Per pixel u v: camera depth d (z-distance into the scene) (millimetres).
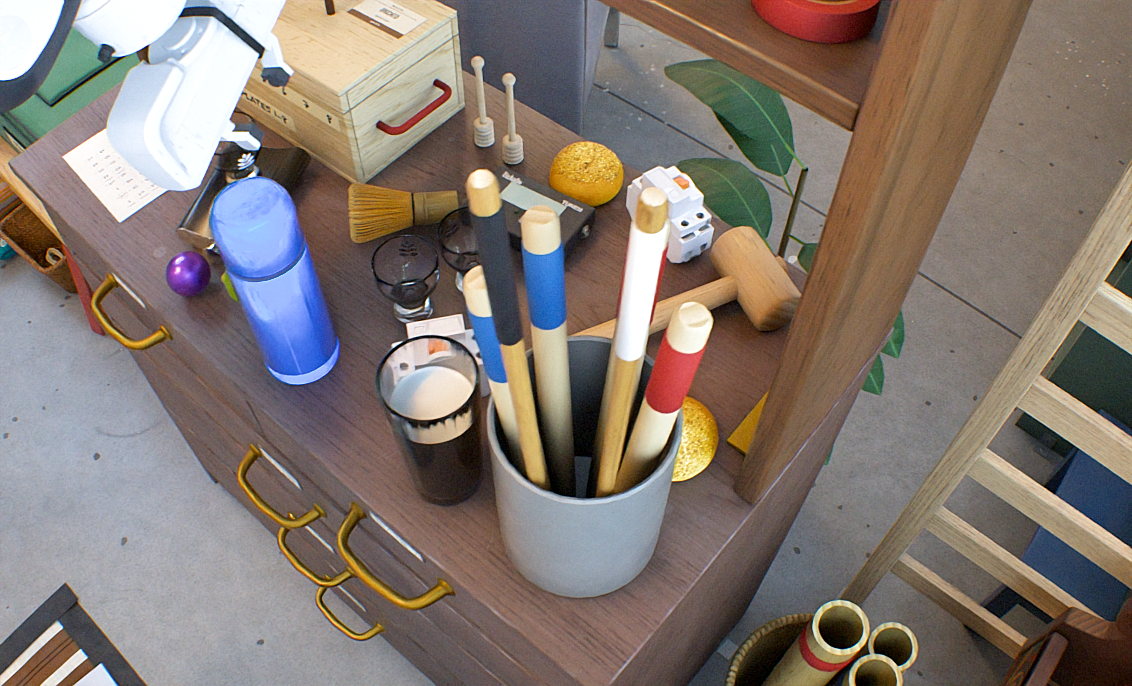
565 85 1589
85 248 1000
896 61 395
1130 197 686
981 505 1626
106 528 1583
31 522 1583
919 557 1572
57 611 1487
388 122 923
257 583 1537
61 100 1345
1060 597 1095
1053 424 920
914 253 699
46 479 1633
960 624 1502
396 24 895
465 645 953
